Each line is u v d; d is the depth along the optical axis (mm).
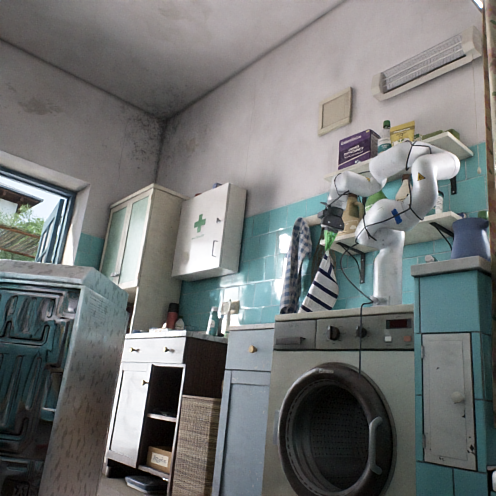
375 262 1645
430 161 1440
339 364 1502
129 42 3544
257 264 2904
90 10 3278
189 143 4053
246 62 3623
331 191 1850
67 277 1814
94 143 4025
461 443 1077
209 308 3158
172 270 3329
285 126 3086
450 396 1124
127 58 3721
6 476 1617
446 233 1940
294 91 3116
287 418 1577
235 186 3120
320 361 1585
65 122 3887
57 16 3365
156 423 2726
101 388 2051
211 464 2130
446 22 2324
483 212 1537
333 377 1478
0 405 1685
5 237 6414
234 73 3761
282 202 2898
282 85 3239
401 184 2254
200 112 4056
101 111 4121
